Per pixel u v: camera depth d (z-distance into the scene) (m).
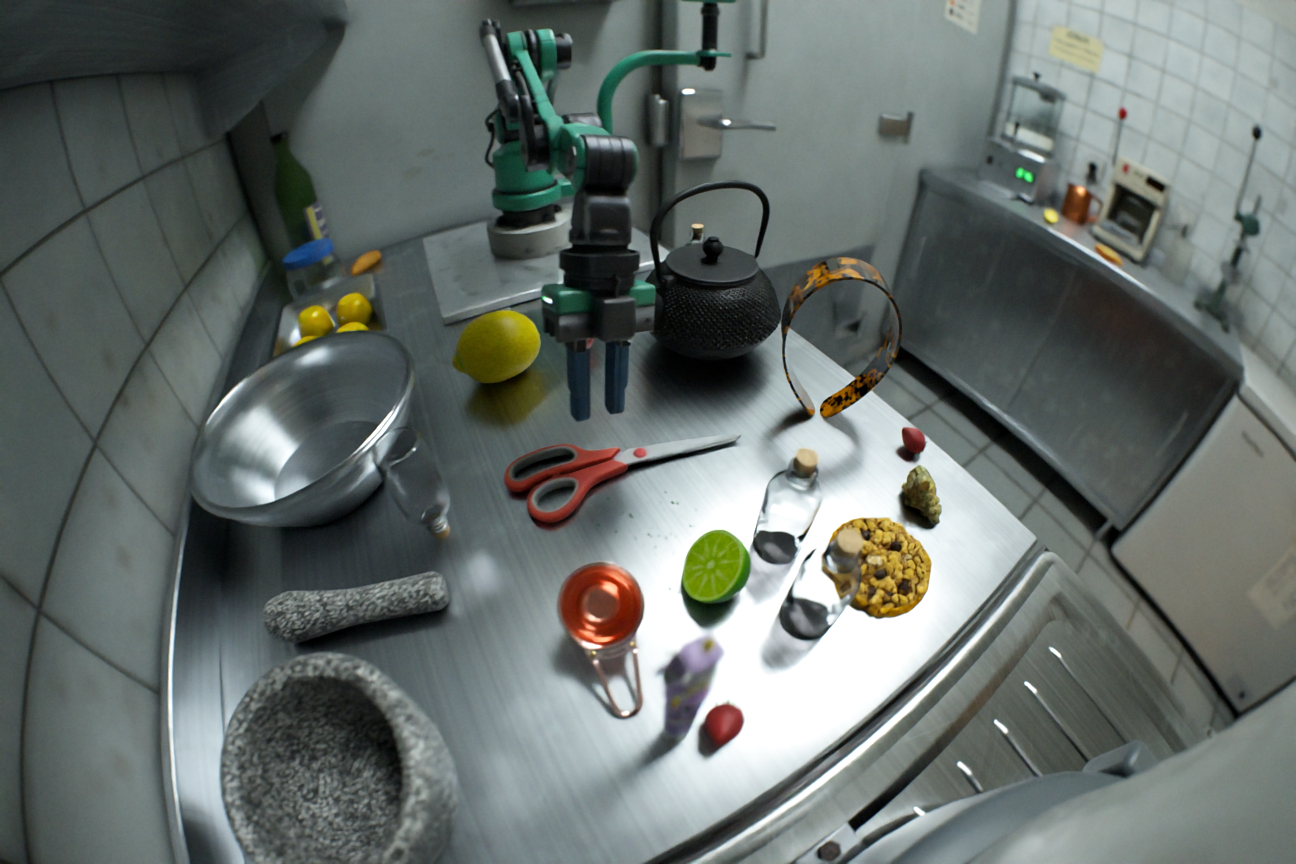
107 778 0.101
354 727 0.219
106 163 0.208
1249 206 0.611
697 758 0.245
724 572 0.304
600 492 0.394
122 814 0.095
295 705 0.193
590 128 0.314
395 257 0.788
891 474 0.403
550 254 0.710
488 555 0.349
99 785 0.092
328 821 0.177
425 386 0.501
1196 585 0.839
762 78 0.906
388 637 0.296
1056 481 1.487
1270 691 0.468
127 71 0.198
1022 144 1.239
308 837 0.157
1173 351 0.863
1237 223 0.689
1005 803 0.148
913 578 0.316
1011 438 1.665
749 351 0.498
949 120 1.359
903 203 1.534
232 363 0.463
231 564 0.325
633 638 0.278
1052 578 0.308
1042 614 0.287
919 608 0.308
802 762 0.239
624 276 0.316
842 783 0.224
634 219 1.096
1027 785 0.153
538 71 0.426
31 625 0.094
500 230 0.682
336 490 0.308
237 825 0.122
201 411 0.385
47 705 0.083
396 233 0.837
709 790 0.231
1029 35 1.118
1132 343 0.996
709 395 0.482
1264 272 0.640
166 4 0.131
